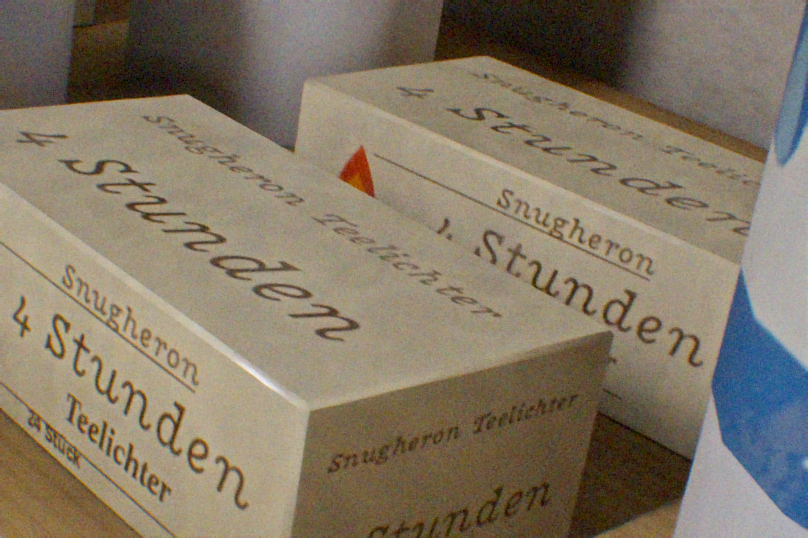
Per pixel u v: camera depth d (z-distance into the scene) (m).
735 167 0.456
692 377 0.397
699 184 0.436
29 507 0.336
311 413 0.286
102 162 0.379
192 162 0.389
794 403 0.219
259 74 0.559
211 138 0.407
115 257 0.330
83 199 0.356
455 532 0.327
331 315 0.321
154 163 0.384
